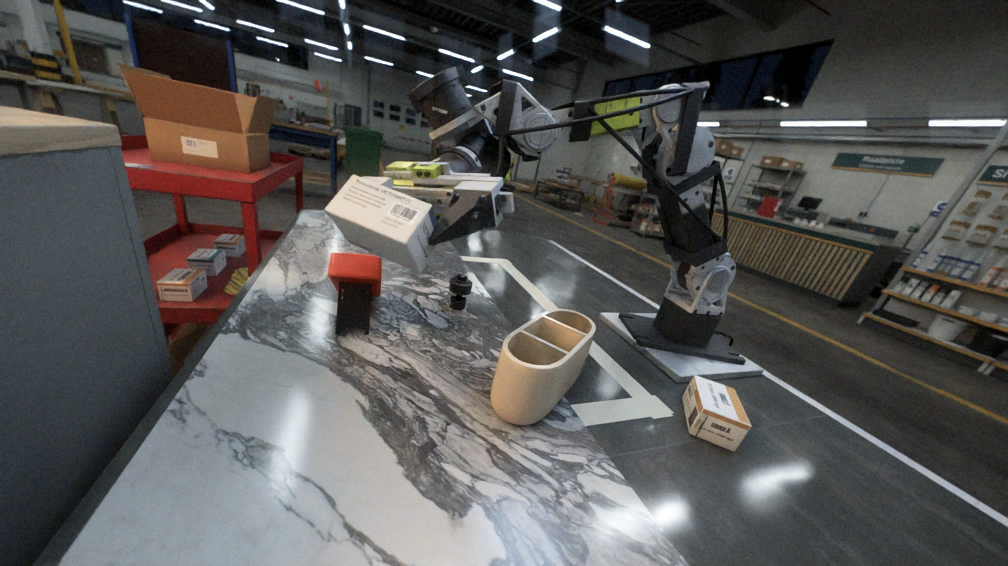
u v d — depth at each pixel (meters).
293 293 0.575
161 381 0.532
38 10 11.972
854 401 2.261
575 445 0.381
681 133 0.453
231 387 0.363
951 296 3.571
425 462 0.324
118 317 0.432
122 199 0.433
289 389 0.376
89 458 0.392
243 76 19.984
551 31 9.175
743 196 8.148
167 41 3.558
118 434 0.439
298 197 1.520
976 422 2.324
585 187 14.735
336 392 0.385
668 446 0.412
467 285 0.612
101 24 17.361
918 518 0.384
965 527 0.385
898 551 0.338
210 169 1.082
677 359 0.597
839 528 0.350
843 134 6.826
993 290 3.332
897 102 6.183
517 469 0.337
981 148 5.329
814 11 7.371
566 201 9.398
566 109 0.423
